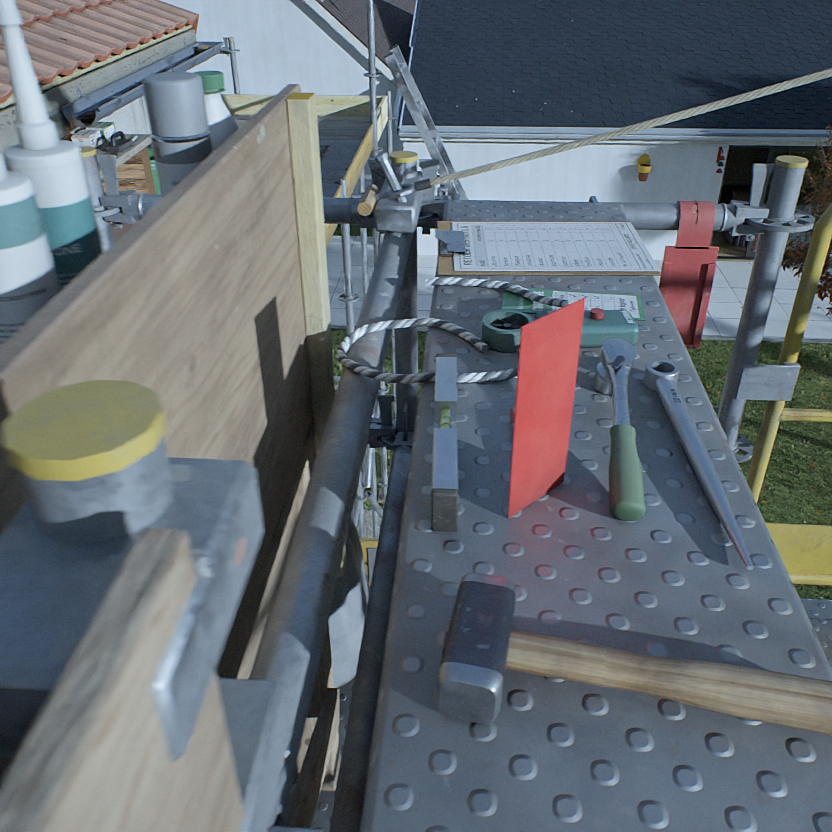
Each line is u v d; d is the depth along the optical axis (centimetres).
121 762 20.8
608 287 112.4
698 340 156.6
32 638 23.9
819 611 195.3
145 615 22.2
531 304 107.4
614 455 73.1
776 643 58.3
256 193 79.4
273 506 91.1
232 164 71.3
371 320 106.3
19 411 27.9
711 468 73.6
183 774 25.5
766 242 147.3
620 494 69.2
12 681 22.9
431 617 60.6
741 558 64.9
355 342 102.0
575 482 74.6
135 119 499.6
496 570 64.8
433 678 55.8
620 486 69.9
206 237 65.0
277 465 92.3
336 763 156.8
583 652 53.9
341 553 71.6
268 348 86.3
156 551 24.2
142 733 22.1
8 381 37.8
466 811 47.7
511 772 49.8
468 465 77.0
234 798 31.6
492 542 67.7
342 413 87.0
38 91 53.3
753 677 52.2
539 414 66.9
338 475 77.7
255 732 36.1
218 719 29.1
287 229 93.2
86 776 18.8
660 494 73.0
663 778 49.4
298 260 99.6
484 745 51.4
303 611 62.8
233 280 72.8
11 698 23.2
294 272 97.6
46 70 342.4
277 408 91.3
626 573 64.5
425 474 75.8
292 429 99.6
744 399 163.5
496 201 145.2
